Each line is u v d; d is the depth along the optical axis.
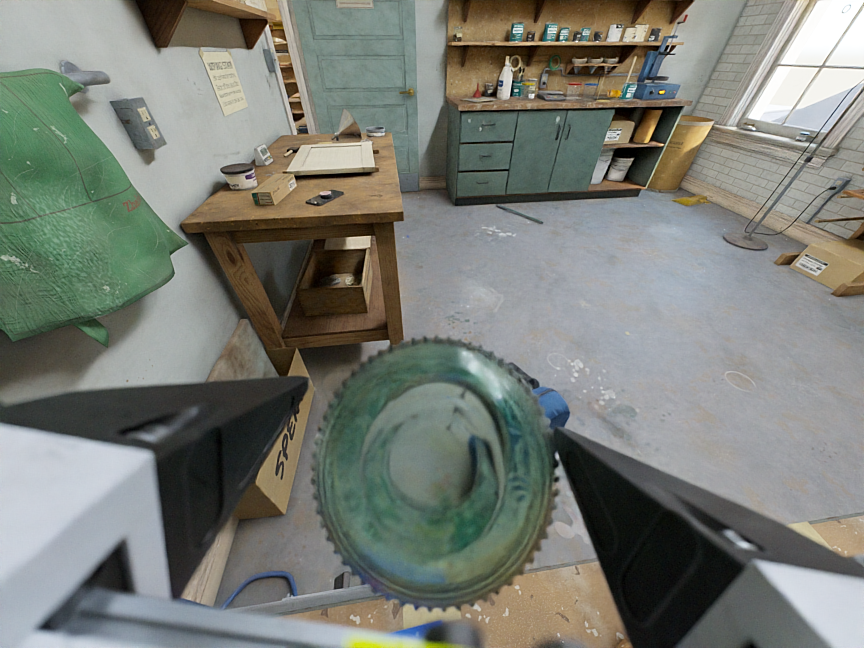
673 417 1.351
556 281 2.149
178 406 0.062
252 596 0.909
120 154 0.743
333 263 1.647
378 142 1.712
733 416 1.354
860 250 2.084
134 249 0.633
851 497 1.108
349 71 2.707
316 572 0.951
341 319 1.419
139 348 0.749
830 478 1.157
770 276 2.192
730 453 1.230
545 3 2.511
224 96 1.249
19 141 0.444
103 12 0.731
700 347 1.669
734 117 3.015
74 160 0.519
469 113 2.588
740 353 1.635
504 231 2.746
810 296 2.013
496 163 2.892
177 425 0.059
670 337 1.727
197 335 0.964
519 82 2.858
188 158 0.995
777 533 0.062
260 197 0.996
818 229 2.480
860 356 1.618
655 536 0.065
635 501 0.071
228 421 0.061
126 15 0.797
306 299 1.371
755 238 2.580
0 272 0.402
